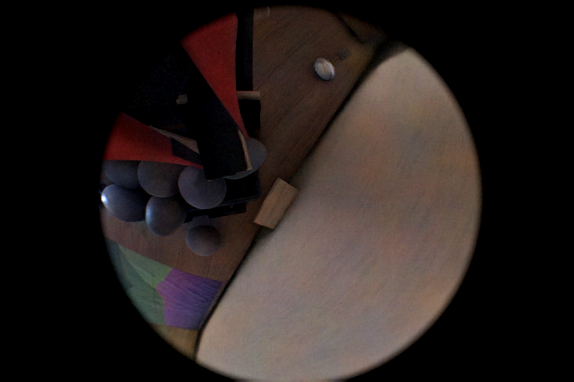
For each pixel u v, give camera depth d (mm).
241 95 93
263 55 123
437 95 52
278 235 194
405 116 82
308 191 184
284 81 153
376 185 89
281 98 163
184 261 192
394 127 91
